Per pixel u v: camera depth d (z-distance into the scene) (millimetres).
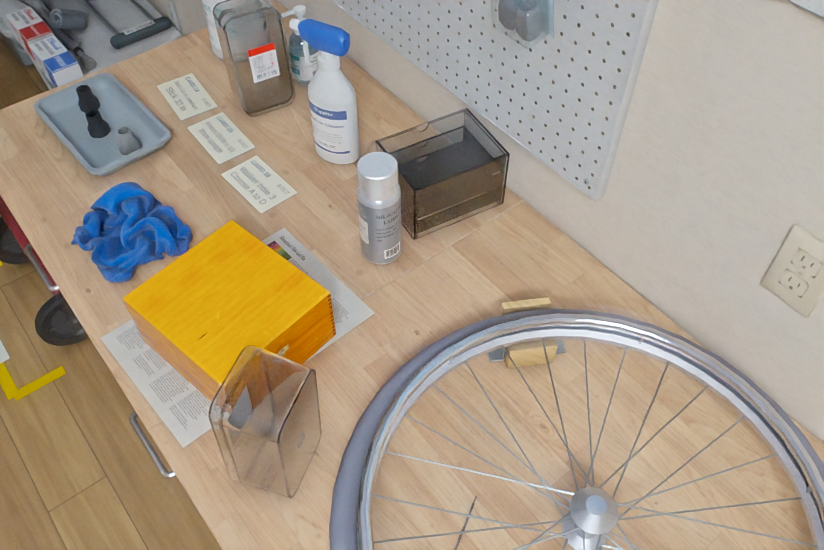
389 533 936
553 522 905
